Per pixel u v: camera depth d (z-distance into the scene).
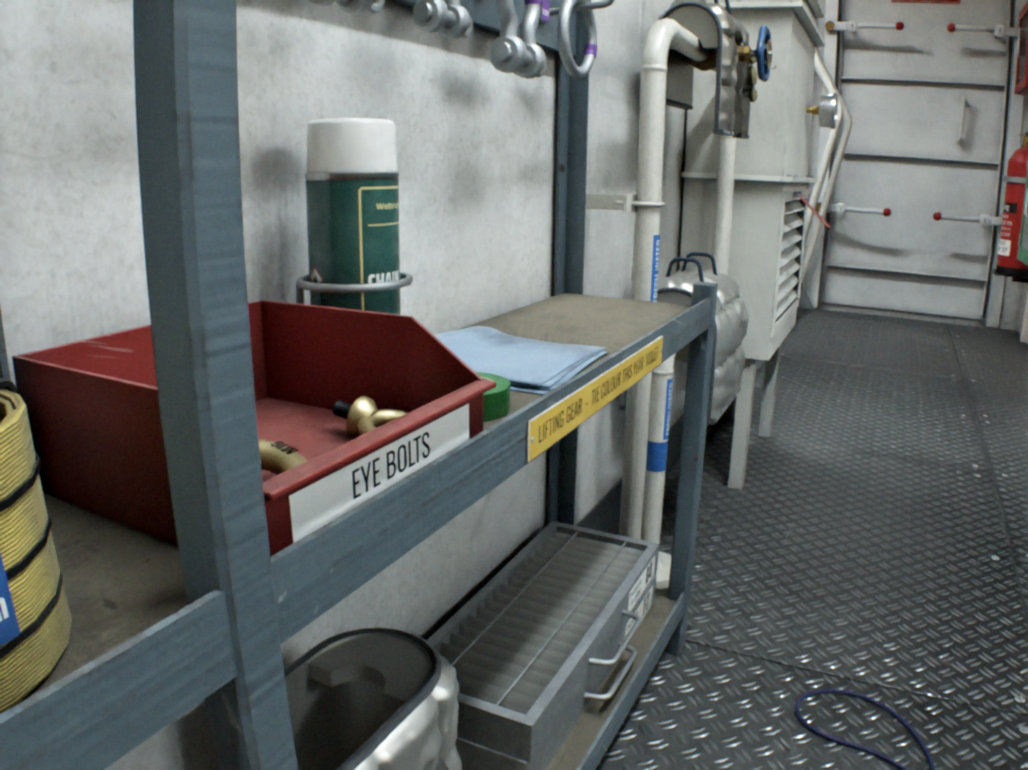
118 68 0.422
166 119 0.231
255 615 0.287
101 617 0.279
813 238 3.758
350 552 0.342
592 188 1.116
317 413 0.517
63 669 0.245
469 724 0.714
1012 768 0.812
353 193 0.508
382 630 0.602
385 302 0.539
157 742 0.513
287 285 0.585
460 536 0.894
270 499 0.300
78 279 0.423
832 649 1.080
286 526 0.323
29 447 0.243
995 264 3.457
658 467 1.234
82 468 0.361
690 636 1.123
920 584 1.250
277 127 0.550
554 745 0.755
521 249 0.936
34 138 0.383
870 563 1.327
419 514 0.392
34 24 0.368
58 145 0.397
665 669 1.046
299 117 0.568
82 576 0.307
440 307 0.789
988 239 3.549
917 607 1.180
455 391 0.440
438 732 0.538
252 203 0.540
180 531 0.276
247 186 0.533
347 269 0.521
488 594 0.907
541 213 0.973
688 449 0.996
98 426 0.345
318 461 0.333
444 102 0.742
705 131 1.493
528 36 0.732
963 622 1.129
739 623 1.154
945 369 2.708
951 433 2.014
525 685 0.750
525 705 0.728
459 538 0.892
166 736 0.521
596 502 1.322
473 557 0.931
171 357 0.255
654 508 1.254
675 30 1.004
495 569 0.992
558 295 1.025
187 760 0.541
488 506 0.949
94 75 0.409
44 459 0.378
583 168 0.992
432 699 0.534
